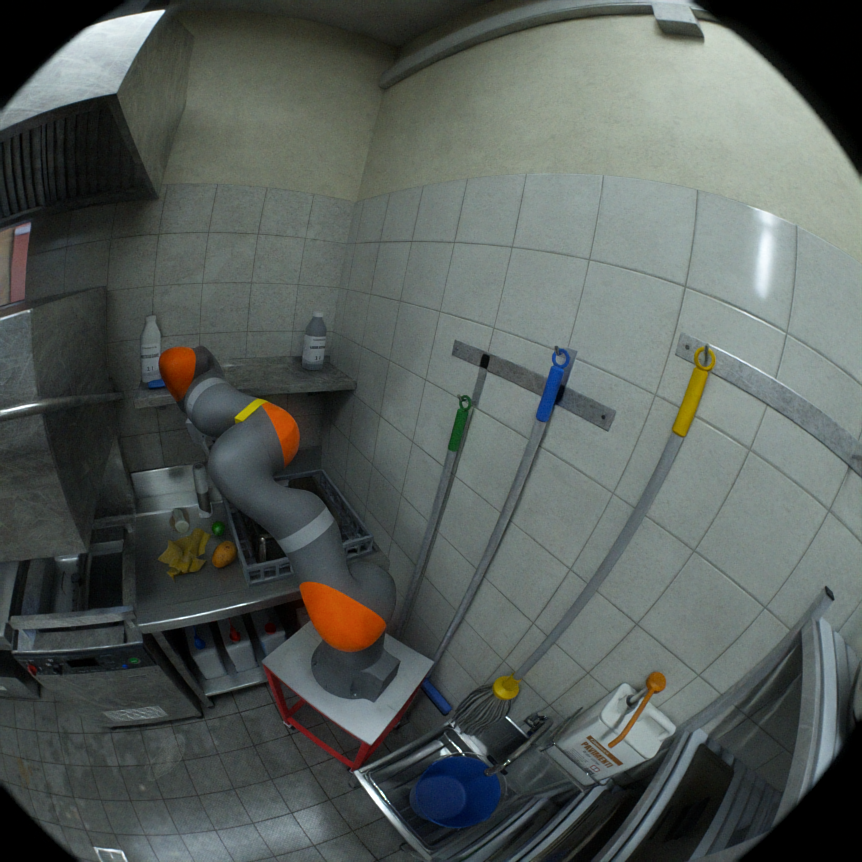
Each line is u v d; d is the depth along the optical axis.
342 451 1.494
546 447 0.679
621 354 0.513
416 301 0.957
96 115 0.258
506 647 0.818
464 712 0.794
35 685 0.600
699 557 0.414
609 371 0.539
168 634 1.103
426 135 0.796
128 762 0.653
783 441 0.279
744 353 0.321
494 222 0.679
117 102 0.136
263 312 1.224
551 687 0.688
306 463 1.682
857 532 0.134
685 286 0.382
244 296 1.145
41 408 0.329
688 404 0.386
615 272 0.484
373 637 0.662
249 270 1.103
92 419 0.689
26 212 0.346
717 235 0.301
